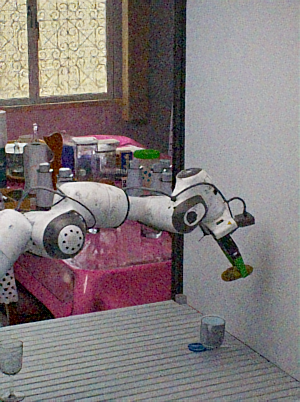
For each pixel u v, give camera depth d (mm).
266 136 2661
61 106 5867
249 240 2804
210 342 2819
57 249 2244
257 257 2773
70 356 2802
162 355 2811
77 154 5162
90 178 4730
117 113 6071
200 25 2930
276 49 2571
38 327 3013
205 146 2983
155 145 6238
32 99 5817
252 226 2780
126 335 2953
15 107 5743
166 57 6128
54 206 2349
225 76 2828
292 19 2489
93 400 2534
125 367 2731
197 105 3002
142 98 5983
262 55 2636
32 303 3967
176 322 3055
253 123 2715
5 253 2216
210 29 2878
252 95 2704
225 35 2803
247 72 2715
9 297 3879
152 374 2687
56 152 4457
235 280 2903
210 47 2889
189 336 2947
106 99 5992
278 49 2562
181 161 3116
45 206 4069
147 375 2681
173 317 3096
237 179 2829
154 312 3137
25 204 4194
